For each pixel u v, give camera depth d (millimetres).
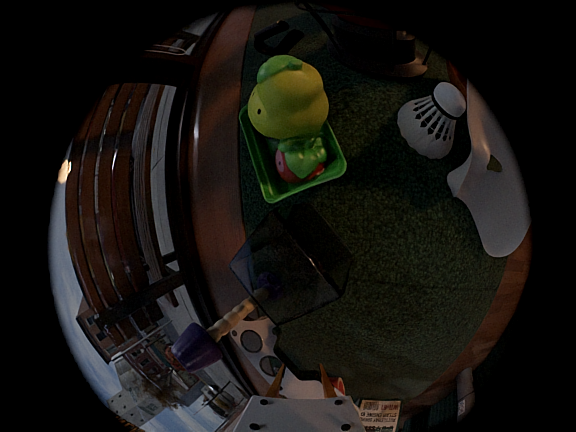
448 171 84
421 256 125
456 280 105
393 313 156
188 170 254
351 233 156
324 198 158
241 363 434
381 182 126
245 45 103
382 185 127
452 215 95
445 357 119
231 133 183
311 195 164
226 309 326
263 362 346
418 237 122
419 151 92
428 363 138
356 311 179
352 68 80
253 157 127
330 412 61
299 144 101
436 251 114
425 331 136
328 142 100
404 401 178
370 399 216
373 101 96
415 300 138
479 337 341
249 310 175
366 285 164
